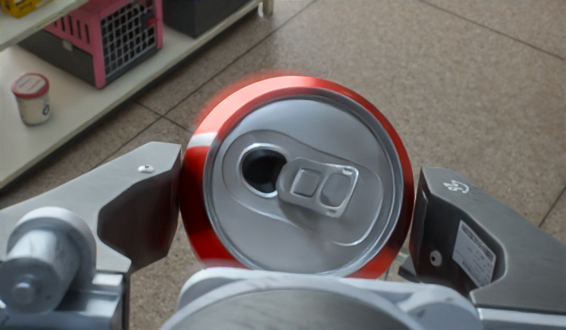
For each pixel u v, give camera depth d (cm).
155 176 21.0
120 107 231.1
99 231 18.9
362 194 22.1
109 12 210.6
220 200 21.7
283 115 22.2
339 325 11.9
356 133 22.3
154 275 191.2
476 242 19.8
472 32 268.8
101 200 19.1
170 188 21.7
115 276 15.9
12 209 18.2
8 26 181.6
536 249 18.5
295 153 22.1
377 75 249.7
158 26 231.0
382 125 22.9
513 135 233.5
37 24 183.4
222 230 21.7
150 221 21.3
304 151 22.1
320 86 22.9
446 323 13.4
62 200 18.9
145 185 20.7
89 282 15.6
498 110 241.1
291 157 22.0
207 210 21.3
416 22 271.1
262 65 250.1
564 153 229.3
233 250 21.6
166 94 237.8
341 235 21.9
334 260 21.8
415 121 235.5
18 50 234.0
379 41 262.3
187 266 193.6
